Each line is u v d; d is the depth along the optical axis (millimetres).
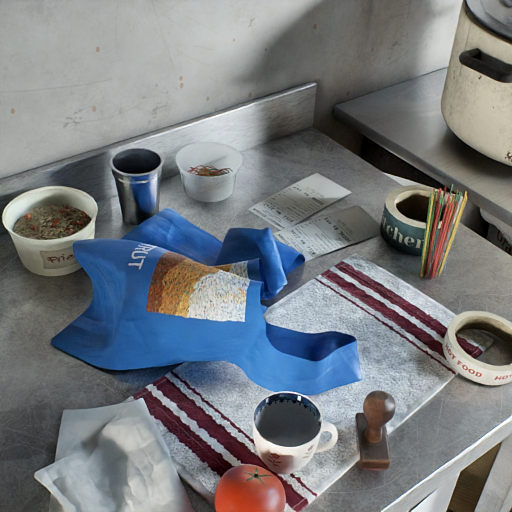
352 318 922
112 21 968
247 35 1117
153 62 1040
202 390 823
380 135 1248
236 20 1090
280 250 979
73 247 911
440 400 832
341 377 829
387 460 742
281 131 1253
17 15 887
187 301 818
